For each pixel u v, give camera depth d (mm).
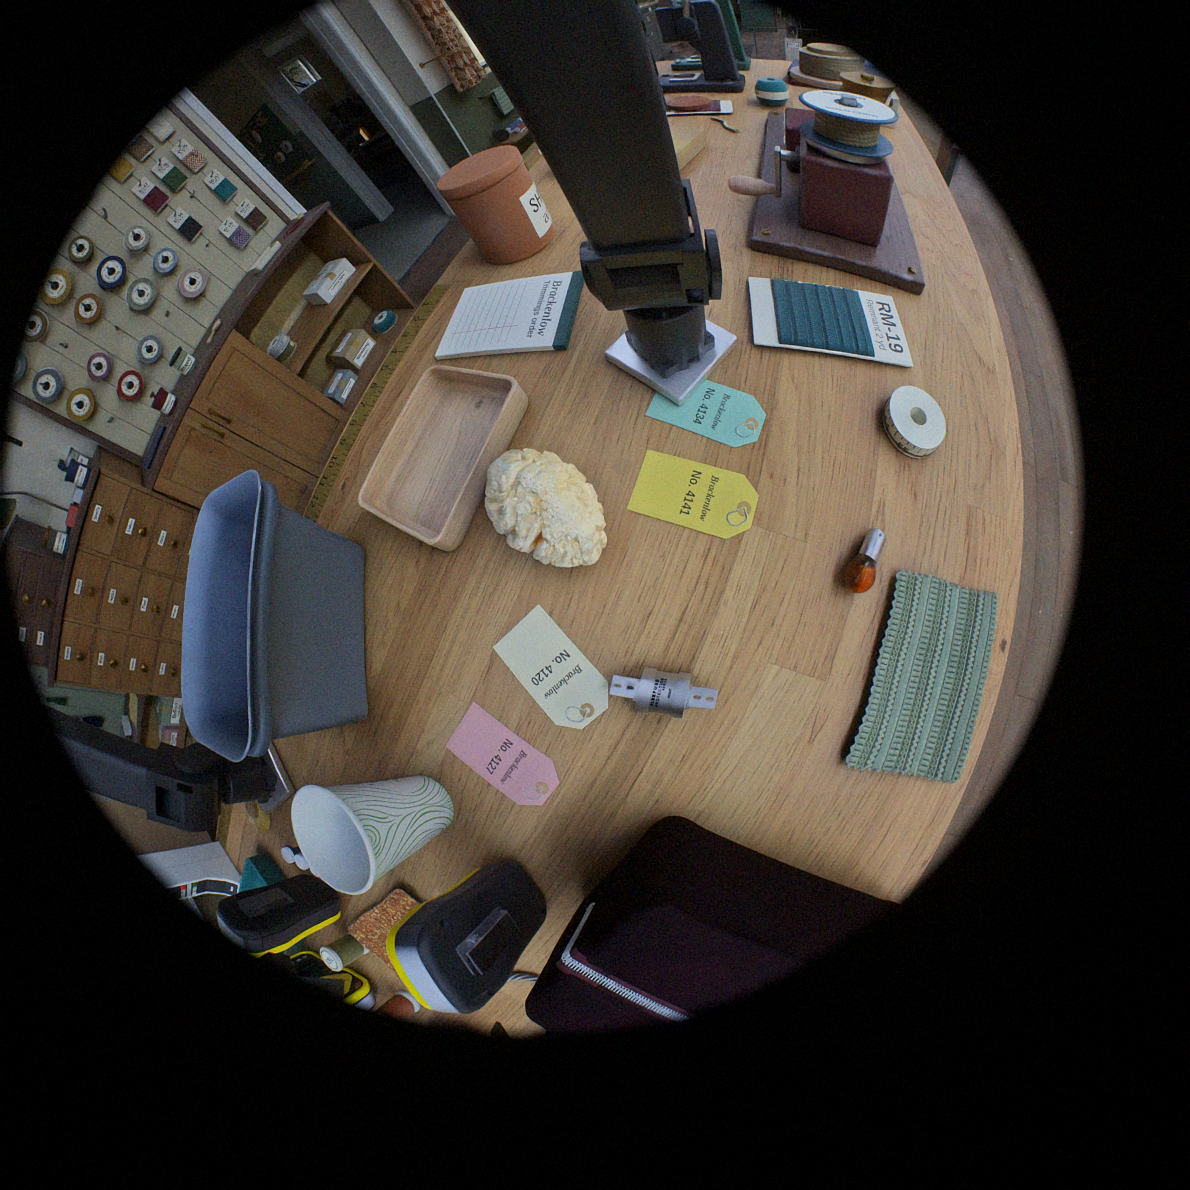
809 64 237
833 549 222
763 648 220
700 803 196
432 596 320
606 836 207
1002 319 820
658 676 220
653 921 94
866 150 177
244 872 250
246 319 1427
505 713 265
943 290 228
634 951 88
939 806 122
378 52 1155
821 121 185
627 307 220
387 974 187
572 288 373
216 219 1056
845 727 178
